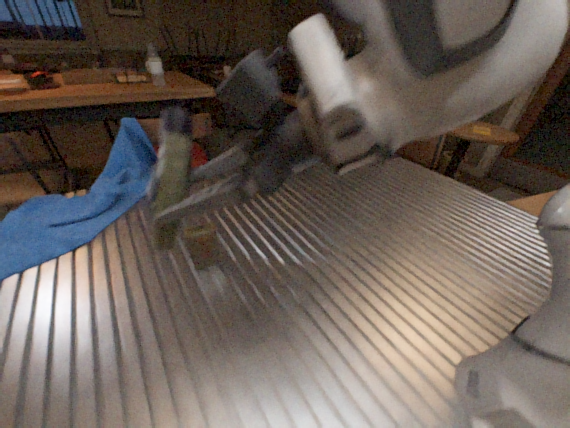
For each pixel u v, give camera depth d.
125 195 0.836
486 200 0.969
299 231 0.743
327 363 0.444
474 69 0.161
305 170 1.087
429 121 0.185
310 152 0.210
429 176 1.114
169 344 0.454
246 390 0.412
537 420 0.316
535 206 1.132
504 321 0.532
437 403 0.402
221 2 4.195
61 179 1.042
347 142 0.179
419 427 0.375
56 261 0.600
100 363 0.420
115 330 0.480
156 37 3.977
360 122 0.158
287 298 0.550
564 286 0.273
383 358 0.467
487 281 0.624
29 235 0.642
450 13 0.127
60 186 0.993
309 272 0.615
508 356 0.346
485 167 2.716
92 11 3.418
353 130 0.167
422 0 0.124
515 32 0.150
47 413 0.369
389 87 0.172
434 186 1.037
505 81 0.167
